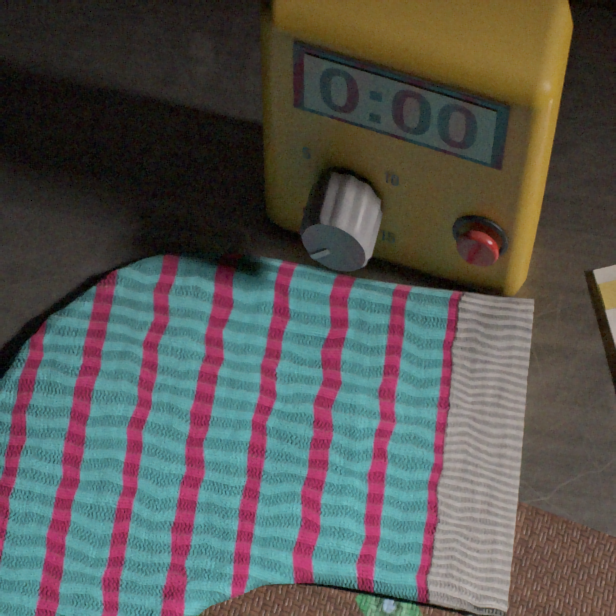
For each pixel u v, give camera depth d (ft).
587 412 1.447
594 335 1.477
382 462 1.406
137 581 1.363
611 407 1.449
